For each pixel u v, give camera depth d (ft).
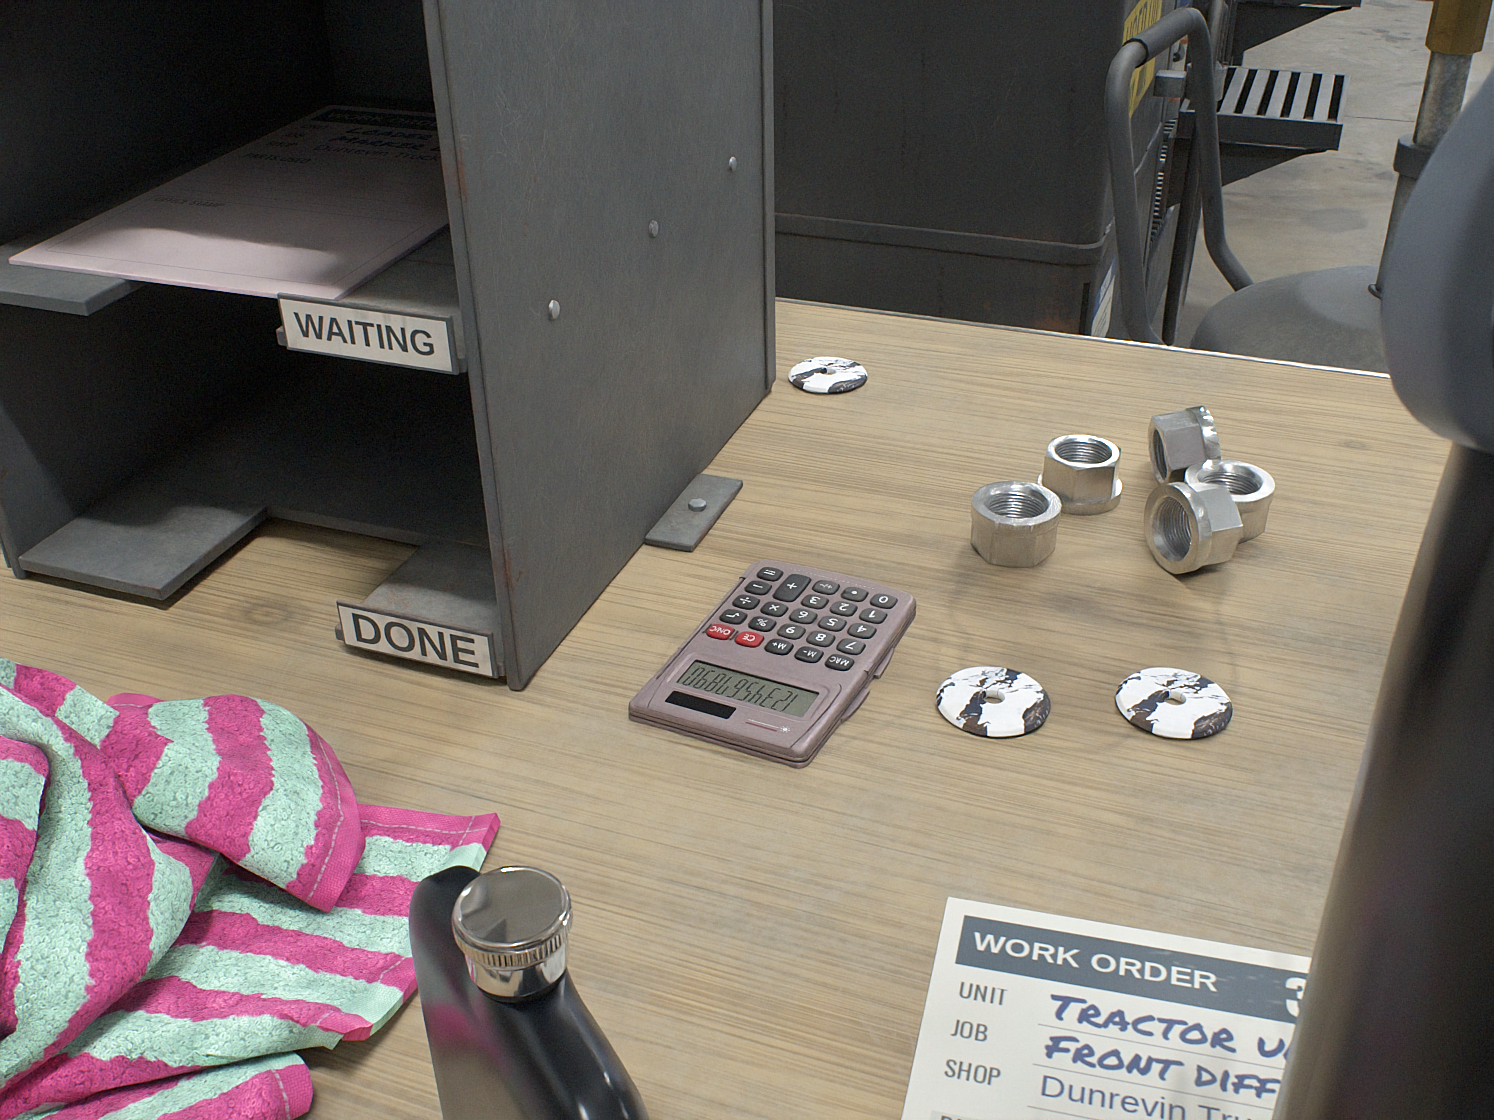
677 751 1.708
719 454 2.311
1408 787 0.420
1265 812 1.600
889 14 6.694
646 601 1.970
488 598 1.912
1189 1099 1.285
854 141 7.048
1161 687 1.769
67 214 2.001
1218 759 1.675
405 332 1.583
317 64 2.437
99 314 2.086
